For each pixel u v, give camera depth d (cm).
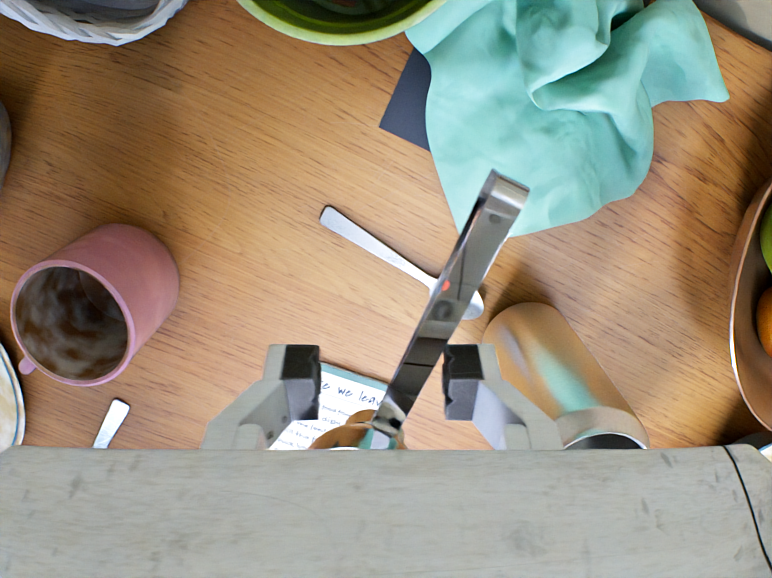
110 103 35.3
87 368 35.8
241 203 38.6
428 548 11.1
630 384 44.8
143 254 36.2
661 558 10.8
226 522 11.5
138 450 13.0
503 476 12.2
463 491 12.0
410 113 35.8
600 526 11.3
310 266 40.6
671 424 46.5
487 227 15.1
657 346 43.2
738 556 10.5
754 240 37.5
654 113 35.1
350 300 41.7
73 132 36.1
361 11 32.6
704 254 39.6
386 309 42.0
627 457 12.6
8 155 33.2
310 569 10.8
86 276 40.3
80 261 31.2
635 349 43.3
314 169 37.5
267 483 12.2
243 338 43.3
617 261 40.1
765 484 11.6
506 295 41.4
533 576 10.6
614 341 43.0
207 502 11.9
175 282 39.4
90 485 12.2
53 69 33.6
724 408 45.8
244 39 33.7
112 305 41.4
